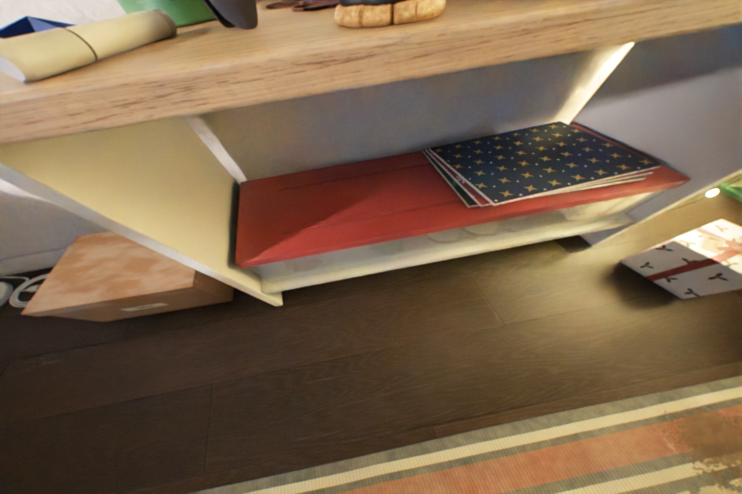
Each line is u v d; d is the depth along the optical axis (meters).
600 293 0.550
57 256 0.721
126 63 0.136
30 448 0.462
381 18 0.131
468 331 0.524
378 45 0.125
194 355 0.546
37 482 0.428
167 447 0.443
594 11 0.129
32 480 0.431
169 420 0.470
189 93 0.129
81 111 0.127
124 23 0.153
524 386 0.452
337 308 0.587
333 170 0.528
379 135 0.547
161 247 0.276
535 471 0.376
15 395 0.527
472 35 0.128
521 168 0.440
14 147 0.165
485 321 0.534
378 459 0.402
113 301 0.493
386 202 0.446
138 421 0.474
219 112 0.437
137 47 0.168
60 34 0.129
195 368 0.528
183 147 0.381
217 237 0.395
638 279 0.563
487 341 0.508
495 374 0.468
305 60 0.125
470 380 0.466
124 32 0.153
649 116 0.450
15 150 0.165
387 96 0.467
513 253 0.640
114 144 0.250
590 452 0.384
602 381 0.446
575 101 0.561
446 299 0.575
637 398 0.423
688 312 0.507
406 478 0.385
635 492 0.353
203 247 0.347
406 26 0.130
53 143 0.191
